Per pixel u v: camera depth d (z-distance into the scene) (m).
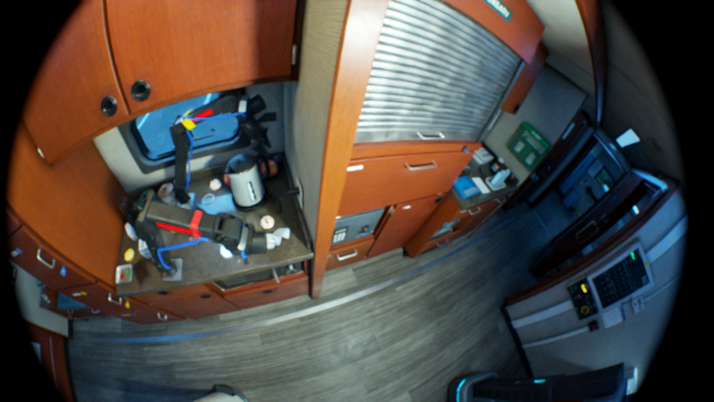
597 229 1.061
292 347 1.273
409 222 1.370
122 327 0.874
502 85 0.608
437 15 0.332
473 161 1.491
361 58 0.257
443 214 1.306
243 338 1.229
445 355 1.356
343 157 0.431
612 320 0.439
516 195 2.451
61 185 0.212
